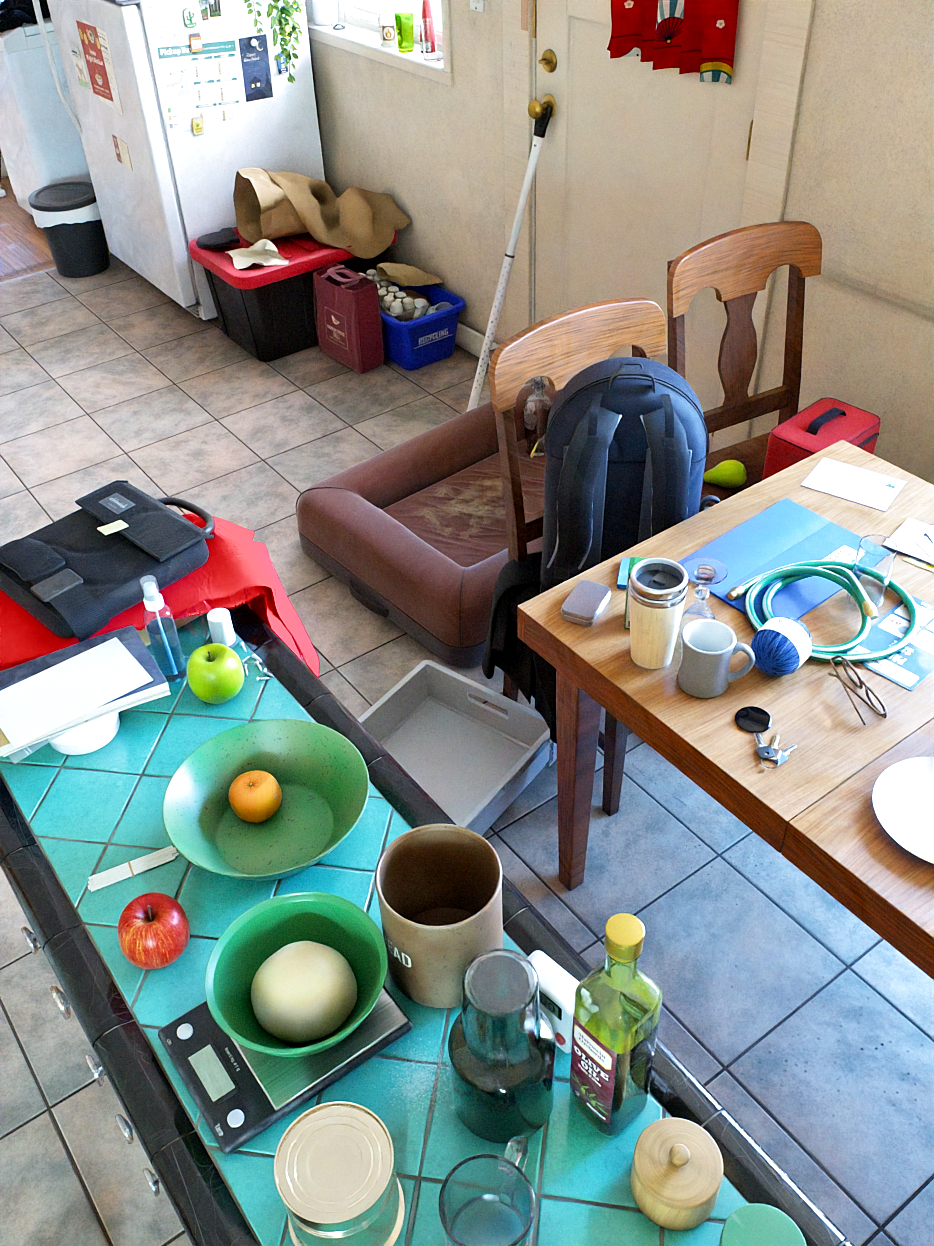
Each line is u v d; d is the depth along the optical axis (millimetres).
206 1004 1150
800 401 3018
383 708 2647
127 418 3974
